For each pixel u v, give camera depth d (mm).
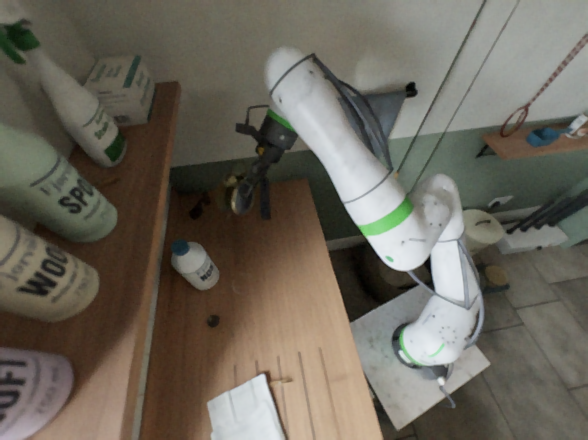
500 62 917
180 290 897
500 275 1843
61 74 405
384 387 831
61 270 308
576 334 1632
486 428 1369
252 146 1031
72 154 547
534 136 1130
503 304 1746
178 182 1123
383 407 805
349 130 473
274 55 428
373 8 707
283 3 662
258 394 716
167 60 723
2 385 227
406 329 828
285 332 814
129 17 630
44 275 287
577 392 1456
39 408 260
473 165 1418
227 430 670
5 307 276
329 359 769
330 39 753
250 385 725
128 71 573
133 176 506
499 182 1625
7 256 250
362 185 479
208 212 1095
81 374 311
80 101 435
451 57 868
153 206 462
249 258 967
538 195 1886
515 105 1102
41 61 382
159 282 842
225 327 825
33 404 253
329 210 1539
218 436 659
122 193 481
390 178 489
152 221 442
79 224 377
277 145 615
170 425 683
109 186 491
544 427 1369
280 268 941
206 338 806
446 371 796
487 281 1799
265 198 1058
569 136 1189
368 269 1694
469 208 1859
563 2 784
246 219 1072
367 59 822
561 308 1727
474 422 1384
